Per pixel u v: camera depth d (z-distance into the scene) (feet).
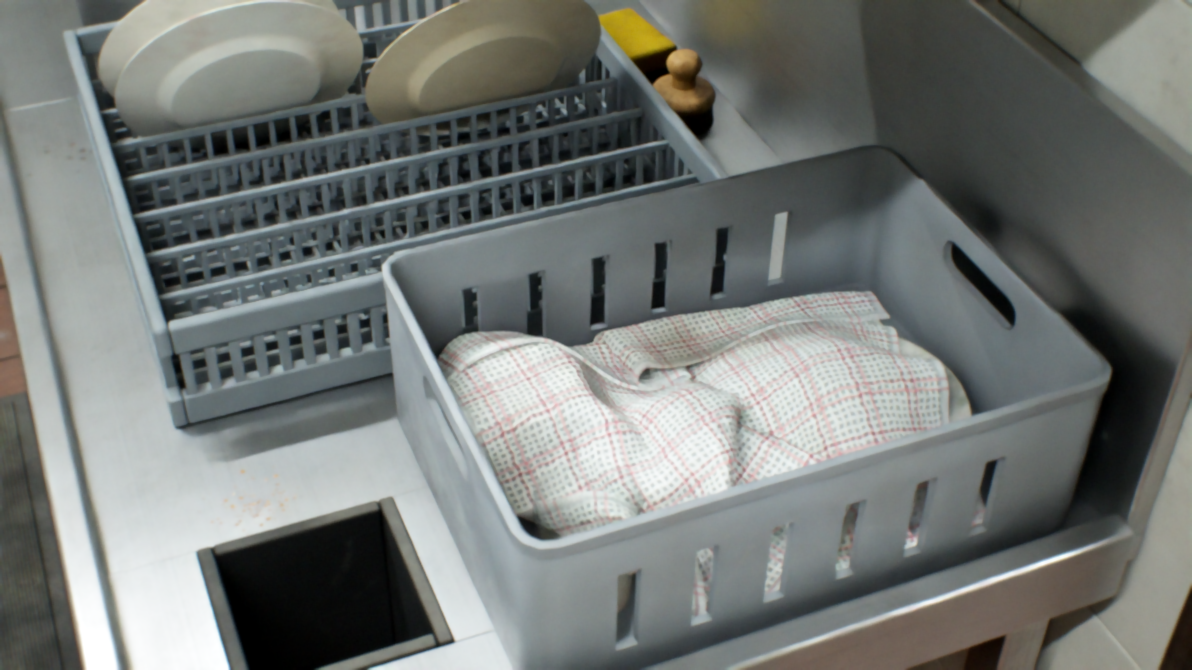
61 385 4.162
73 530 3.685
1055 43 3.699
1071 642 4.261
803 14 4.673
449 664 3.485
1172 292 3.395
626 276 4.157
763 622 3.551
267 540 3.755
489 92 4.775
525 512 3.718
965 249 3.964
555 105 5.244
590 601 3.255
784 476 3.258
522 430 3.757
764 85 5.036
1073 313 3.756
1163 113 3.402
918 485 3.770
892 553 3.583
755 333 4.223
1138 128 3.396
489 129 5.121
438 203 4.771
